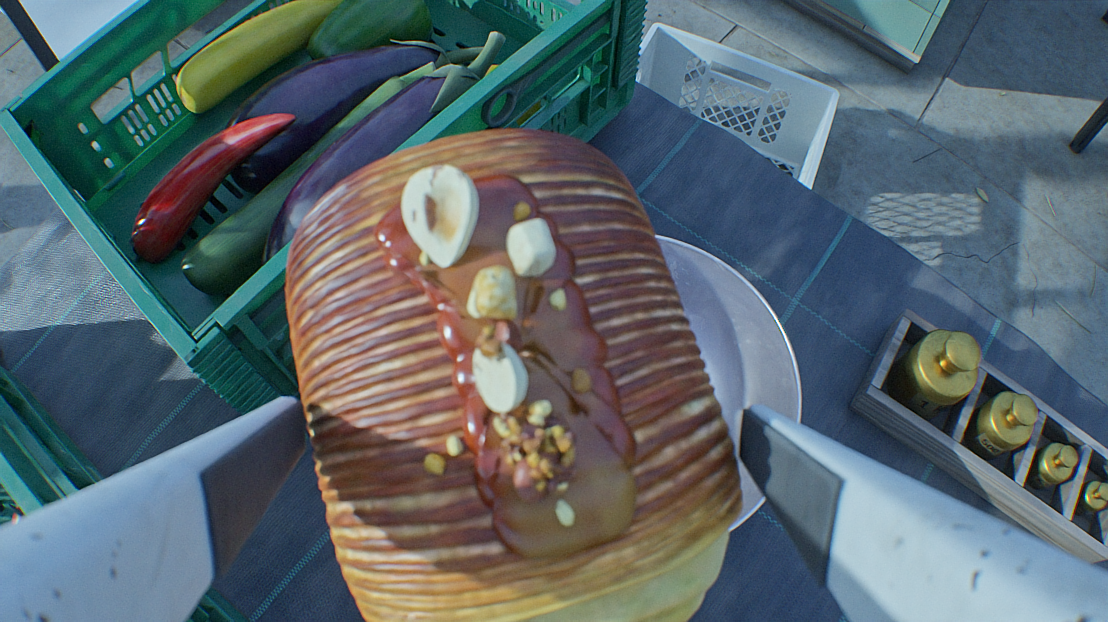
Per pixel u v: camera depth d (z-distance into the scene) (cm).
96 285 54.1
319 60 52.7
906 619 6.6
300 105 51.0
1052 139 161.7
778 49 171.7
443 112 41.4
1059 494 44.0
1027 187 154.1
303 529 45.8
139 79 170.9
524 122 50.2
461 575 10.4
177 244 52.5
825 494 8.8
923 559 6.4
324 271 12.4
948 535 6.3
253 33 54.8
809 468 9.4
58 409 49.4
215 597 41.0
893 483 8.0
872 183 153.4
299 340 12.9
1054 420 44.9
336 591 44.1
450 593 10.4
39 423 44.1
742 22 176.0
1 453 31.3
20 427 39.4
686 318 13.2
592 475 10.3
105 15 150.3
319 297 12.4
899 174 154.7
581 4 45.5
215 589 42.9
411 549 10.6
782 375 43.0
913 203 151.2
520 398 10.1
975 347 42.1
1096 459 44.3
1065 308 139.5
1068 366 133.3
